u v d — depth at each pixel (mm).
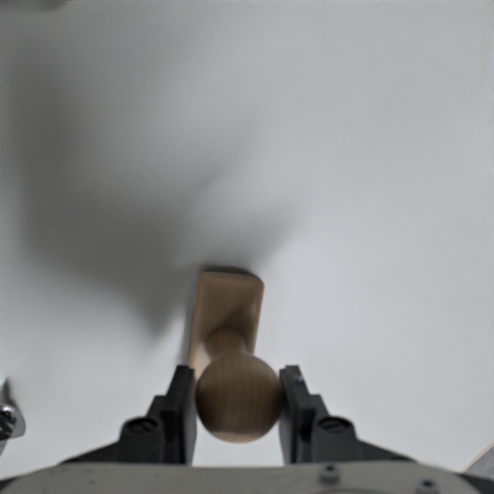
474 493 68
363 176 197
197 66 175
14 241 178
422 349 223
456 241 212
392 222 204
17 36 160
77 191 178
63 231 180
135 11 166
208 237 191
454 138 200
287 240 197
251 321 184
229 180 188
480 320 226
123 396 201
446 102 196
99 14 164
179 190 185
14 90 165
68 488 70
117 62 170
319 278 204
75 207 179
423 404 232
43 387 194
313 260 202
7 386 191
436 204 206
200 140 182
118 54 169
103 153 177
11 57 162
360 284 208
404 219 205
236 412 127
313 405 119
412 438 236
